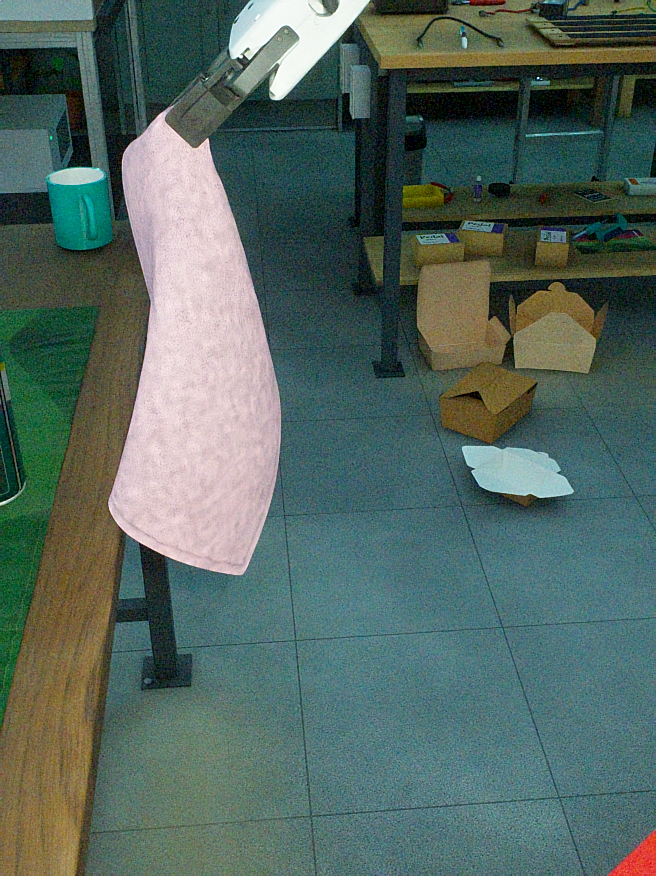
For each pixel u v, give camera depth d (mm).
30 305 1283
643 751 1777
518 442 2596
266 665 1950
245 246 3678
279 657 1967
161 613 1834
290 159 4504
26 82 5036
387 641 2003
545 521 2322
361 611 2075
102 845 1624
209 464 863
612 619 2053
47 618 807
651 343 3044
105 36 4971
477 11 2848
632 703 1868
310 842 1627
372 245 3187
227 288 823
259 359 881
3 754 696
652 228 3298
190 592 2124
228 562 928
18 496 941
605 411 2721
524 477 2465
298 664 1952
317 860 1601
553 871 1584
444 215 3401
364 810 1677
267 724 1829
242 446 885
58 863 626
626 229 3291
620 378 2869
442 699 1877
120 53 4578
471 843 1625
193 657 1968
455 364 2905
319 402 2764
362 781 1725
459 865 1593
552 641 2002
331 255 3607
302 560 2209
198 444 849
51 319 1247
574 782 1723
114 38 4544
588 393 2800
